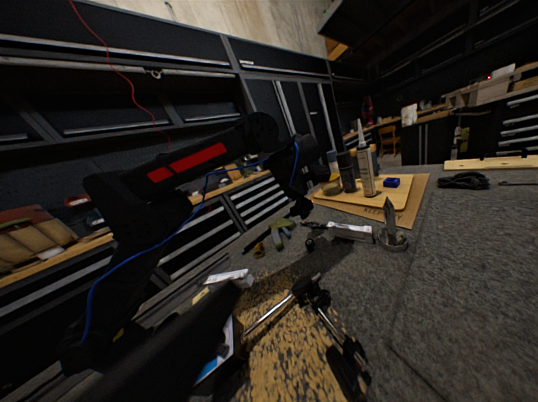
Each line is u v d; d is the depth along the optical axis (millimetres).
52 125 817
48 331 694
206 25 1472
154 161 184
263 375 186
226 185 1290
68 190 958
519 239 236
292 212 297
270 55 1410
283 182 265
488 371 137
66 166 947
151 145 1209
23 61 622
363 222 409
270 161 260
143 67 861
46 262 673
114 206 170
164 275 972
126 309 235
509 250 226
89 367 216
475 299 186
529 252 215
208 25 1483
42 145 800
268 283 317
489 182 398
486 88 916
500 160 471
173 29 927
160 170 188
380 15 1784
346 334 198
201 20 1441
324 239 394
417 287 219
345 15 1673
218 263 428
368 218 417
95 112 911
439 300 197
